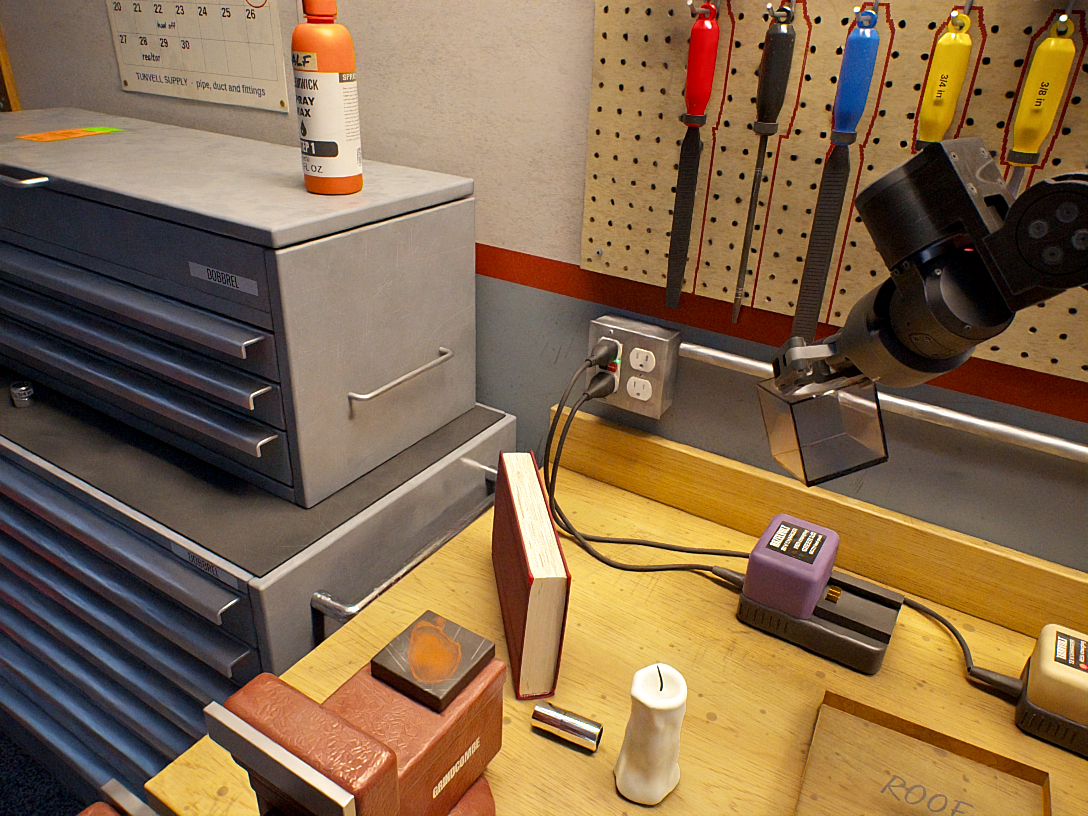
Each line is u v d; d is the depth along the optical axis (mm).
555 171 992
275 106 1209
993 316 471
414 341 1004
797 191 820
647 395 986
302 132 876
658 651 825
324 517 913
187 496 939
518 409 1175
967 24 667
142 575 877
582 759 704
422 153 1094
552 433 929
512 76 975
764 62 755
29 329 1134
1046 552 845
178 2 1238
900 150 755
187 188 903
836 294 838
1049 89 645
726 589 917
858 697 780
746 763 707
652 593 905
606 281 1012
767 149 820
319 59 832
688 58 793
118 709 1093
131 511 915
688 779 690
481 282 1122
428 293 1001
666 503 1064
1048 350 751
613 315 1016
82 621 1119
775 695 778
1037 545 847
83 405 1129
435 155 1083
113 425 1082
